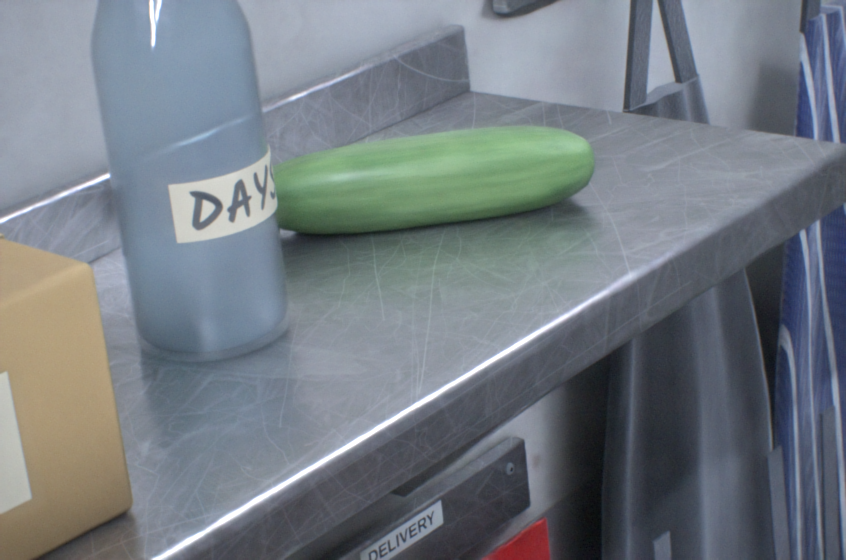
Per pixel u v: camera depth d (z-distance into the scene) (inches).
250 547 31.11
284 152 44.92
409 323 36.70
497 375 35.05
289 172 40.66
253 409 34.07
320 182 40.50
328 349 36.02
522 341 35.52
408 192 40.59
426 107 48.26
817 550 62.25
